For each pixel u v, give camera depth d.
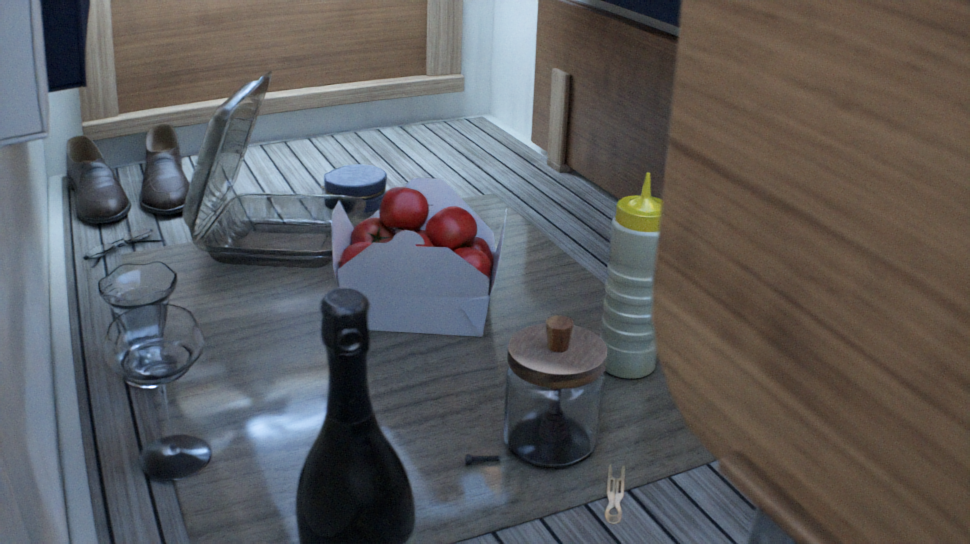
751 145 0.352
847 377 0.325
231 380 1.059
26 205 1.067
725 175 0.370
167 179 1.517
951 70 0.256
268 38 1.743
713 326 0.396
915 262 0.286
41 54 0.605
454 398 1.051
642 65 1.436
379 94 1.867
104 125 1.629
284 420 0.995
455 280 1.125
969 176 0.258
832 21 0.298
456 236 1.150
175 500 0.866
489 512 0.879
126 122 1.648
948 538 0.286
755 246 0.361
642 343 1.076
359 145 1.821
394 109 1.951
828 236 0.322
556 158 1.715
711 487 0.926
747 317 0.374
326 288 1.273
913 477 0.299
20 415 0.661
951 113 0.260
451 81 1.927
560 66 1.668
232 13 1.687
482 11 1.940
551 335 0.912
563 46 1.645
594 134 1.607
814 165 0.322
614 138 1.551
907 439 0.300
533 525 0.869
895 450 0.306
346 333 0.612
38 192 1.335
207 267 1.316
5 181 0.836
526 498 0.900
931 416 0.288
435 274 1.121
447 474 0.929
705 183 0.384
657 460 0.961
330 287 1.276
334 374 0.634
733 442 0.396
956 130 0.259
